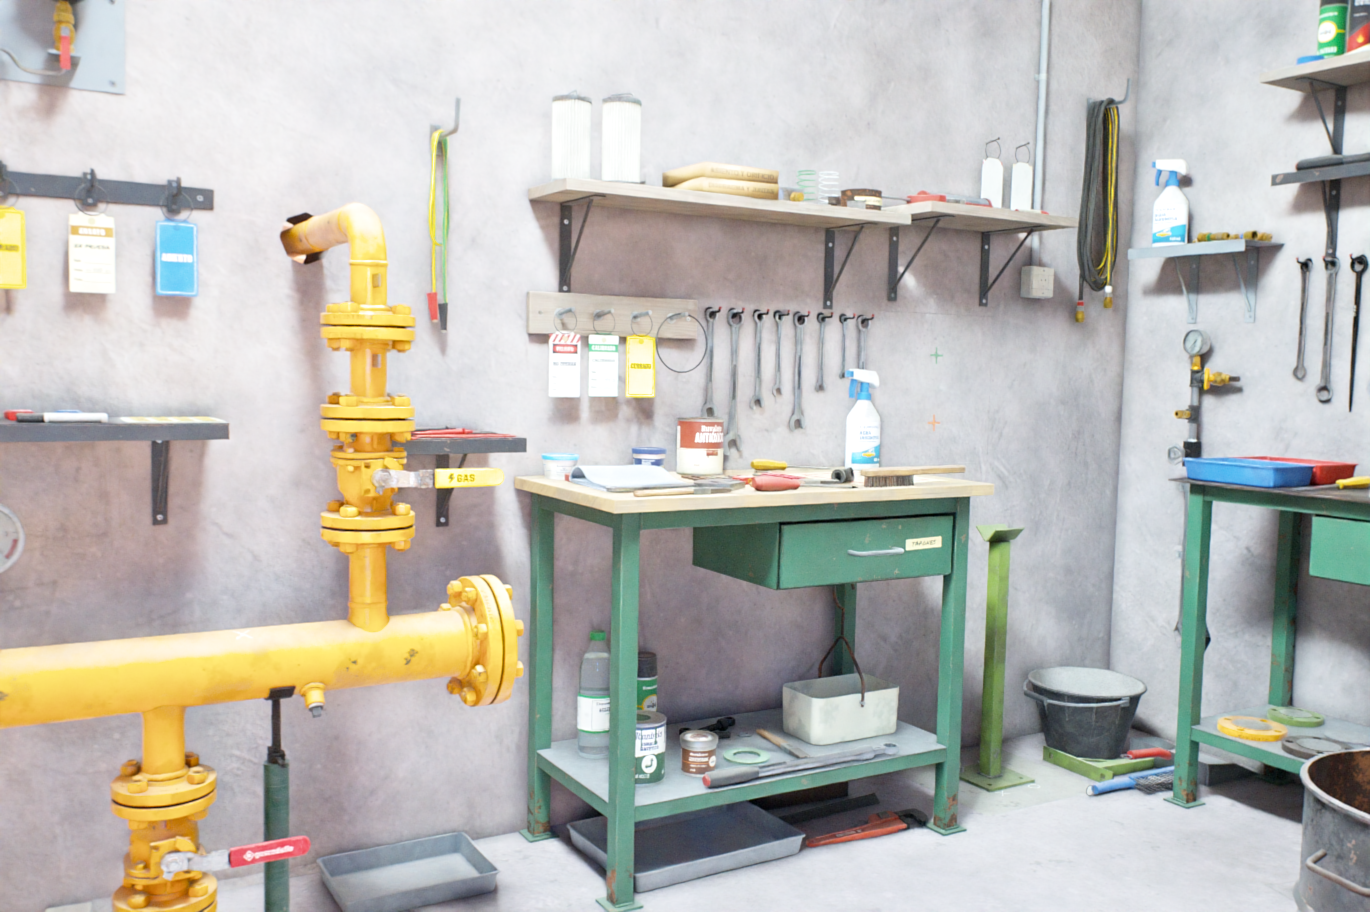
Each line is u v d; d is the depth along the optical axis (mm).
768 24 2868
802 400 3003
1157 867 2582
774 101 2893
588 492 2327
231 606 2347
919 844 2678
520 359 2613
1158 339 3486
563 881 2446
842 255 3031
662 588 2839
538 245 2614
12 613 2157
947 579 2722
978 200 3135
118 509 2232
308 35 2338
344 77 2379
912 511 2626
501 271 2576
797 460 3009
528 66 2571
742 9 2829
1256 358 3220
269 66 2306
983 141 3241
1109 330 3547
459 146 2508
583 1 2624
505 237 2574
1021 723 3486
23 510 2153
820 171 2977
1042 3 3311
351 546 1959
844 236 3030
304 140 2350
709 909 2335
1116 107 3373
